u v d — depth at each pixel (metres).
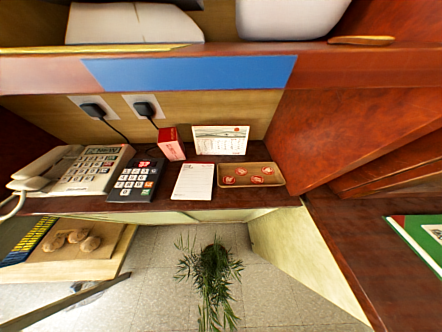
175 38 0.133
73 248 0.749
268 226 0.555
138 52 0.056
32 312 0.400
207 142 0.376
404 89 0.110
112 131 0.405
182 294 0.736
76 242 0.752
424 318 0.167
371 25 0.131
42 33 0.134
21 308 0.705
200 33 0.137
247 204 0.285
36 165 0.286
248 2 0.115
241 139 0.366
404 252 0.219
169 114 0.354
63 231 0.817
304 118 0.238
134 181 0.310
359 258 0.214
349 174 0.265
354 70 0.064
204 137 0.364
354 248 0.224
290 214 0.373
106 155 0.355
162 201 0.293
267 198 0.295
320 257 0.266
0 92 0.069
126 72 0.061
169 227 0.999
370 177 0.228
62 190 0.290
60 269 0.708
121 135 0.403
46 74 0.062
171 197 0.294
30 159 0.360
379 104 0.127
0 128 0.313
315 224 0.275
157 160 0.351
